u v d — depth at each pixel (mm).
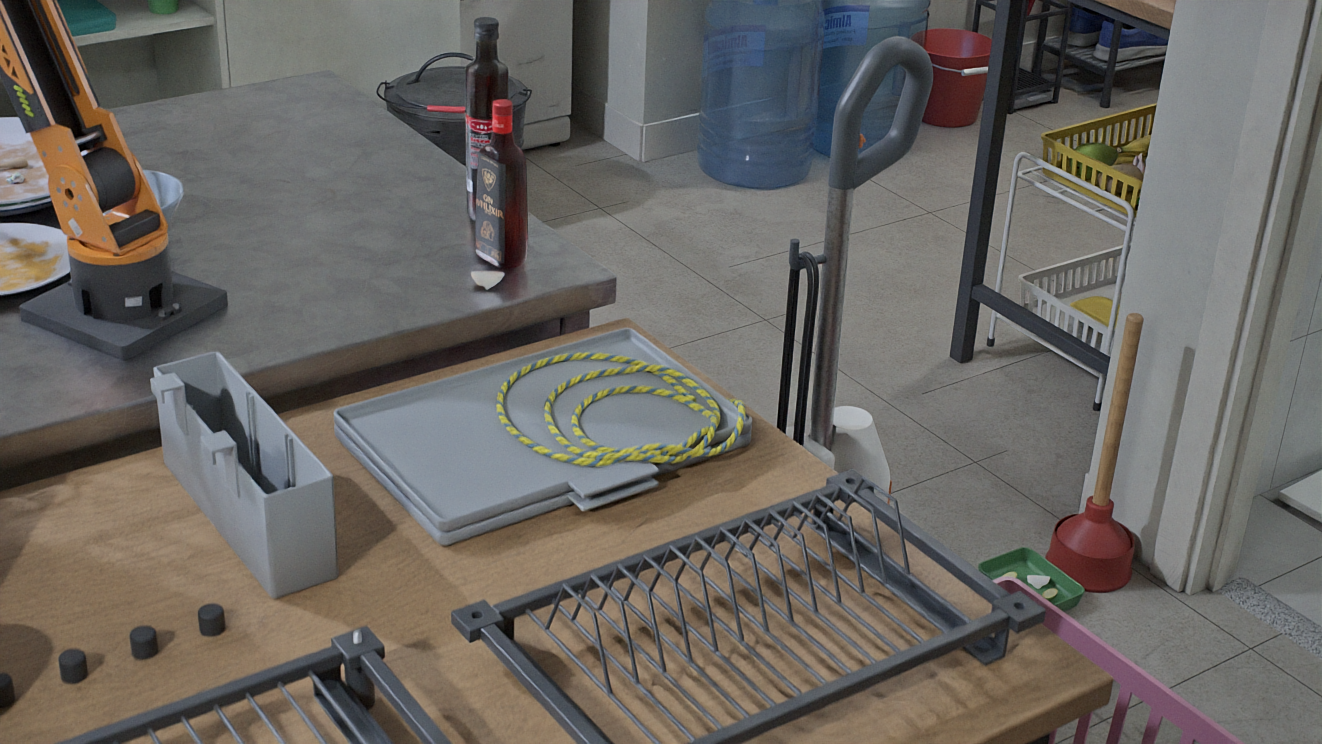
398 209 2048
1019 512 3018
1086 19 4725
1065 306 3360
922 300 3675
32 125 1717
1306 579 2885
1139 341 2683
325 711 1339
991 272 3800
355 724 1326
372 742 1310
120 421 1663
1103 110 4645
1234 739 1839
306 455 1495
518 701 1383
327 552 1490
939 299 3682
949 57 4386
